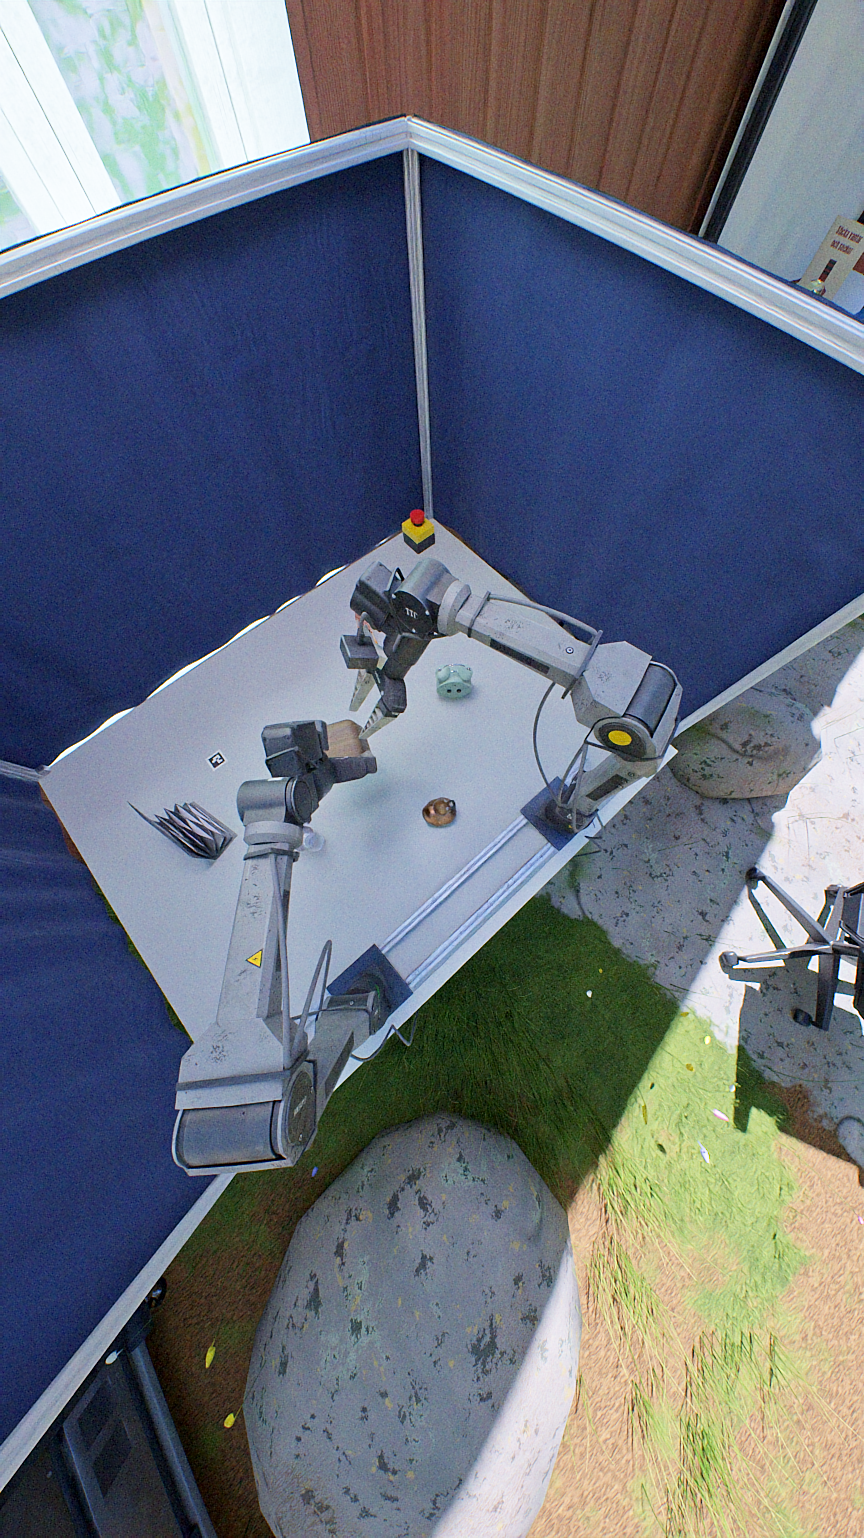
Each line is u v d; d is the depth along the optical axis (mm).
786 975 1389
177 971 673
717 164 942
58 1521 708
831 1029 1338
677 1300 1119
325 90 482
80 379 442
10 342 387
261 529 734
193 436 555
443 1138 1073
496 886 721
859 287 1465
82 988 550
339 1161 1216
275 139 476
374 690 840
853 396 350
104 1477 801
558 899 1461
